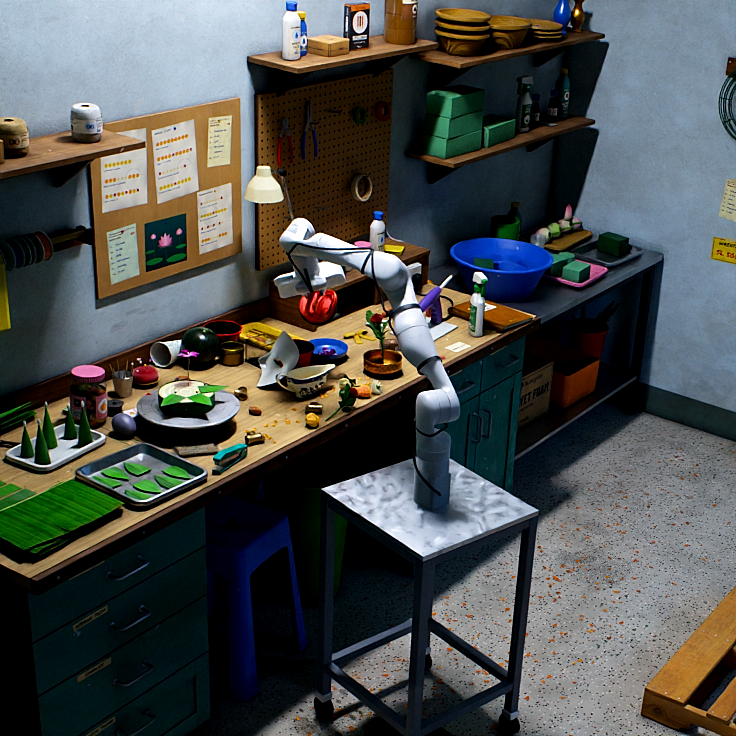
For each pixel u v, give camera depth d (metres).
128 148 3.515
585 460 5.718
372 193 4.826
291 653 4.294
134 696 3.531
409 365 4.300
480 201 5.539
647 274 5.865
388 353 4.260
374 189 4.829
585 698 4.242
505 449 5.002
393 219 5.031
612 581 4.877
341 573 4.740
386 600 4.618
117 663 3.429
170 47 3.802
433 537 3.505
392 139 4.868
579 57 5.736
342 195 4.675
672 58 5.529
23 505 3.252
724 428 6.038
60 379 3.808
